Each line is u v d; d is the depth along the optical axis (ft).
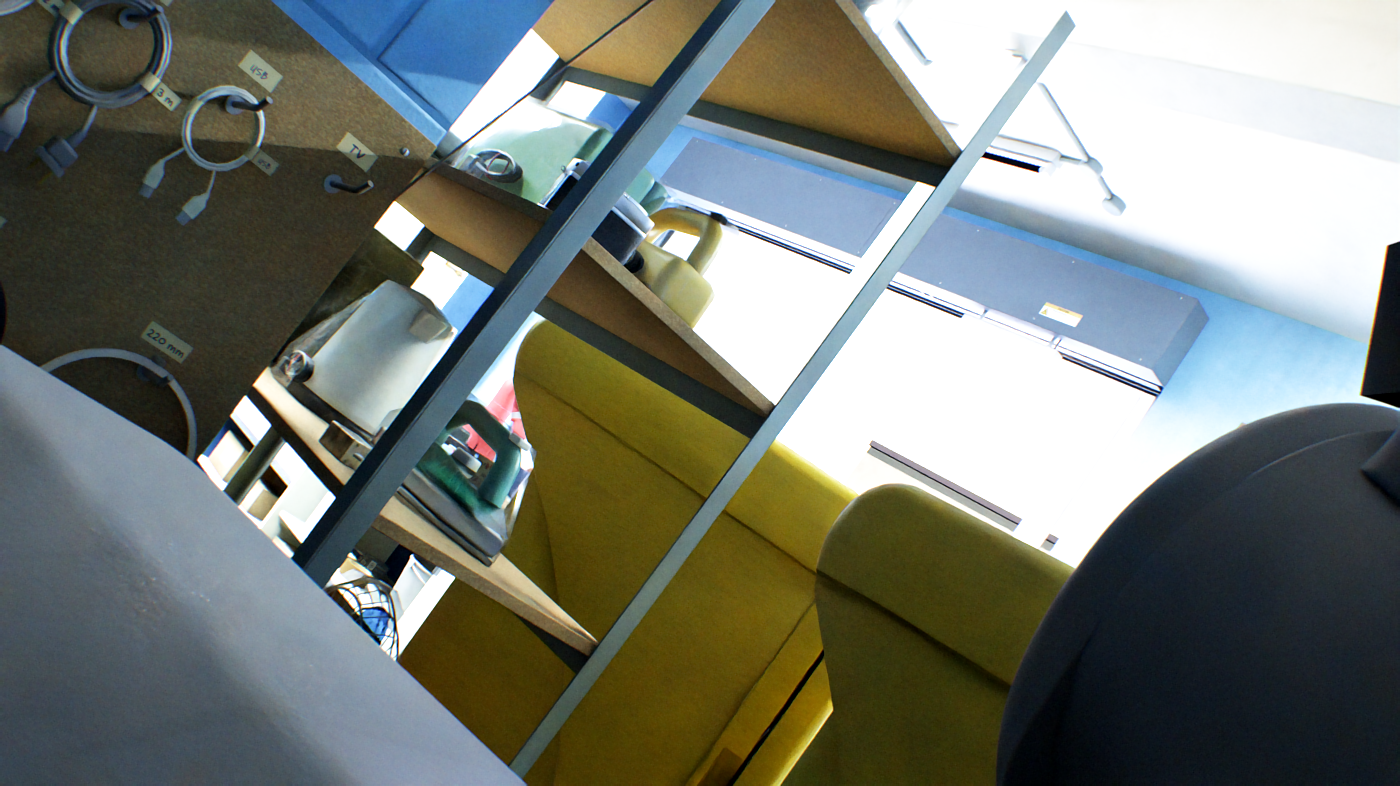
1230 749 0.365
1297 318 13.575
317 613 0.307
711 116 6.397
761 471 6.274
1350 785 0.326
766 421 4.941
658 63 6.421
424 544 4.266
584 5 6.339
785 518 6.213
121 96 4.091
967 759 3.955
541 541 6.434
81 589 0.228
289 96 4.540
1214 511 0.421
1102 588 0.441
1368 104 7.981
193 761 0.199
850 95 5.194
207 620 0.241
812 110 5.627
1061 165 14.053
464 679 6.330
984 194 16.476
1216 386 13.812
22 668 0.199
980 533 4.314
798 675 6.049
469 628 6.382
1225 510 0.418
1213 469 0.437
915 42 11.672
